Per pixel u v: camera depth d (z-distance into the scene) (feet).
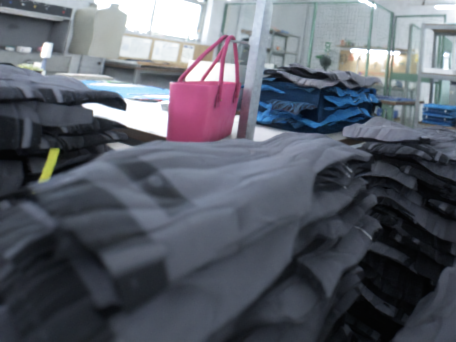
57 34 13.544
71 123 2.152
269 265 1.333
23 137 1.879
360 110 4.884
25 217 1.190
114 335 0.903
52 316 0.921
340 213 2.123
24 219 1.181
